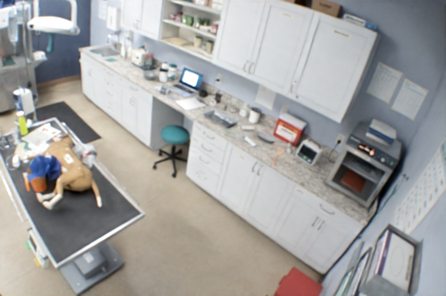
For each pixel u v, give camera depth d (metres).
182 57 3.309
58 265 1.146
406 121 1.946
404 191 1.363
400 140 2.028
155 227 2.514
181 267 2.216
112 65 3.393
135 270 2.087
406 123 1.951
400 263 0.694
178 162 3.430
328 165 2.391
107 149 3.332
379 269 0.667
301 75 2.103
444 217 0.663
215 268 2.279
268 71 2.282
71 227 1.362
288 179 2.202
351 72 1.838
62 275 1.853
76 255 1.227
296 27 1.978
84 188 1.539
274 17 2.060
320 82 2.022
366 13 1.853
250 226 2.781
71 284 1.766
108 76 3.504
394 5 1.686
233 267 2.323
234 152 2.498
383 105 2.033
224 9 2.316
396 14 1.704
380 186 1.791
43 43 3.955
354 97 2.042
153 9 2.899
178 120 3.613
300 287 1.734
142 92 3.098
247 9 2.183
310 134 2.576
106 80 3.577
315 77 2.033
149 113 3.148
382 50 1.884
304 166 2.284
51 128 2.063
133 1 3.073
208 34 2.571
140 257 2.203
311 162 2.308
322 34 1.871
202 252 2.394
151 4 2.891
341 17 1.995
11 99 3.354
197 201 2.930
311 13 1.853
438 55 1.603
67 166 1.549
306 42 1.967
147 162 3.297
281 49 2.130
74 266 1.900
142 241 2.346
